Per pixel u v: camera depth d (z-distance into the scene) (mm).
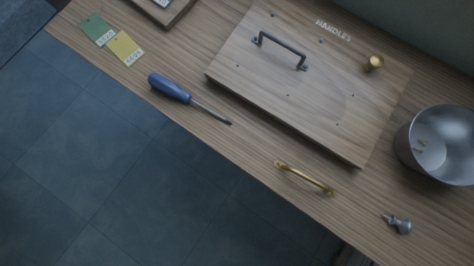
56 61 1263
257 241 1062
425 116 383
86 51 439
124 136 1172
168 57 436
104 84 1234
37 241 1066
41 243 1065
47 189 1116
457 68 431
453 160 377
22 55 1271
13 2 1344
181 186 1117
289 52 404
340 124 376
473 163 350
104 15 456
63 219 1086
